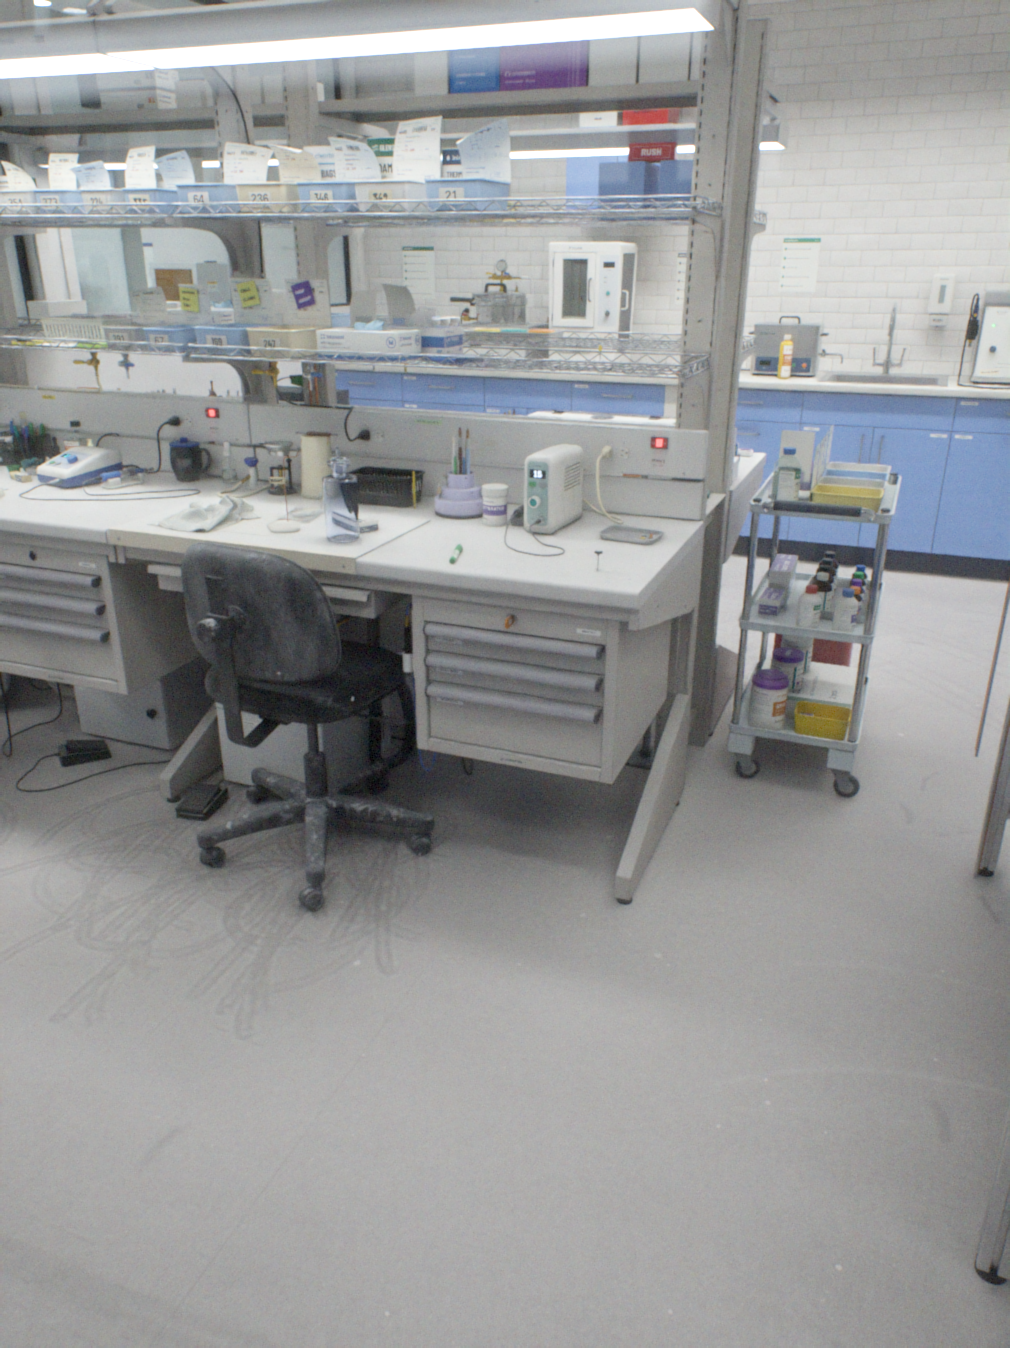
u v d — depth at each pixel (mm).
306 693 2408
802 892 2583
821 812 2957
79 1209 1724
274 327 2819
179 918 2474
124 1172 1792
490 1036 2101
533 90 2892
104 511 2786
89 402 3288
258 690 2432
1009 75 4807
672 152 2869
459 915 2486
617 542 2505
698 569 2748
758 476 3574
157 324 3004
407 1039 2093
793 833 2848
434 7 2072
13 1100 1944
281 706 2398
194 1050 2064
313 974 2281
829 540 5269
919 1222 1706
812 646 3324
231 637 2281
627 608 2151
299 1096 1951
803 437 3000
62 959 2330
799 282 5433
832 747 2966
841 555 5342
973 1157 1829
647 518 2738
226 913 2492
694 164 2427
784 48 5093
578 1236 1677
